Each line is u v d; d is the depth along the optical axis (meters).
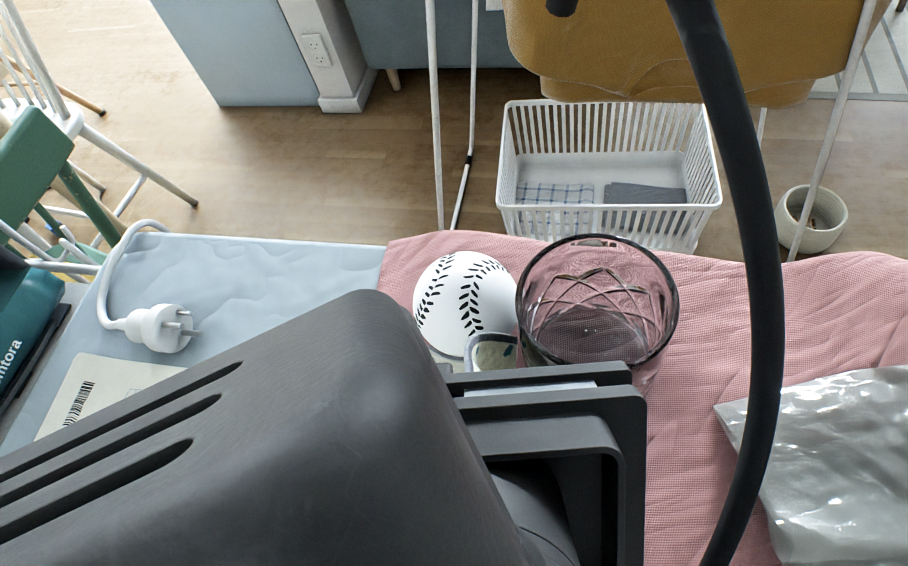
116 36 2.416
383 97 1.898
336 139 1.816
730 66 0.053
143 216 1.757
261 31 1.682
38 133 0.618
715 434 0.325
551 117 1.730
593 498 0.158
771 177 1.490
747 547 0.291
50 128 0.634
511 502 0.124
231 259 0.452
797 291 0.365
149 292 0.446
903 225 1.354
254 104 1.971
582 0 0.760
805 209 1.001
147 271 0.458
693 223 1.249
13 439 0.390
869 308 0.351
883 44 1.701
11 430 0.394
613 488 0.142
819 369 0.336
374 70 1.942
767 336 0.068
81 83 2.249
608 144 1.526
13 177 0.592
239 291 0.433
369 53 1.716
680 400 0.338
